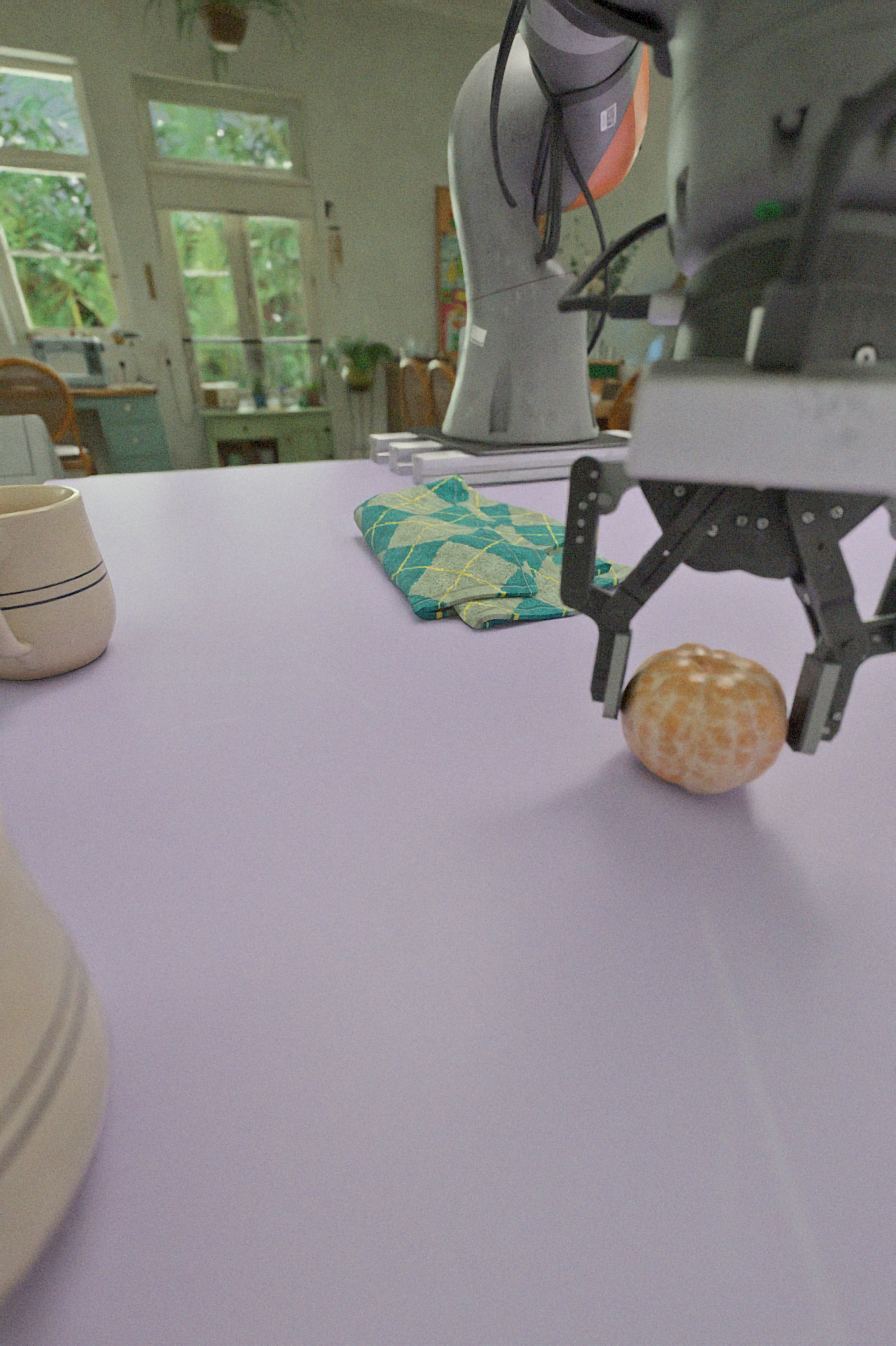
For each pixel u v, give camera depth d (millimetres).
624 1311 118
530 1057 160
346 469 905
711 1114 149
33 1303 119
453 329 5014
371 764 271
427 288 4884
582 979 180
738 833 234
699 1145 143
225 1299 119
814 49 152
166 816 241
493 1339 115
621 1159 140
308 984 178
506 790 256
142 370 4418
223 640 384
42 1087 106
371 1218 131
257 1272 123
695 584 477
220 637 388
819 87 154
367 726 298
